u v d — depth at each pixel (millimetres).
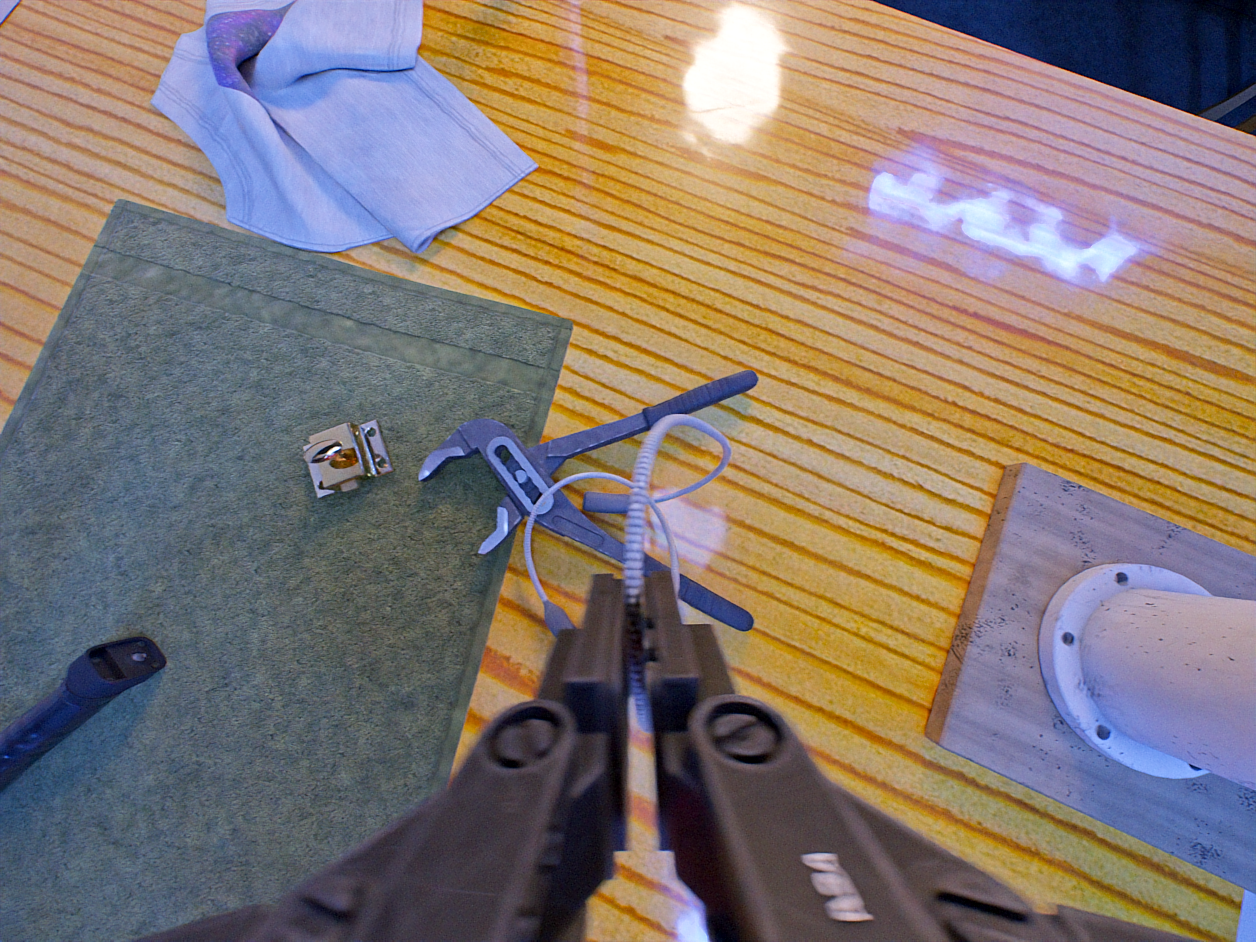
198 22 337
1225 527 281
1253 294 308
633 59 335
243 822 245
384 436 282
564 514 262
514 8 342
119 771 249
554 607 258
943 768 256
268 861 242
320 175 314
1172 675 204
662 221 313
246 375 287
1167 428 291
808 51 338
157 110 324
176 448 279
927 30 342
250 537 271
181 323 293
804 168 321
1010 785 255
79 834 244
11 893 239
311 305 296
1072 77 336
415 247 298
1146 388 296
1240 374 298
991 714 247
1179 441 290
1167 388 296
